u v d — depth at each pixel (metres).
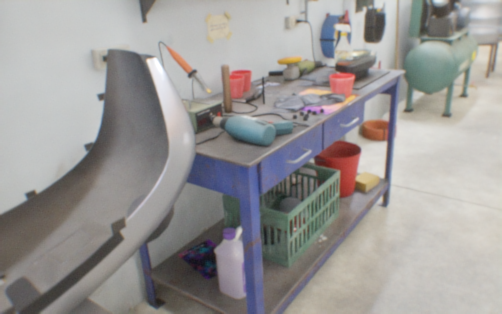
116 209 1.167
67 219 1.165
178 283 1.785
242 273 1.639
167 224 1.071
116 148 1.248
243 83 1.954
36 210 1.163
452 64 3.902
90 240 1.068
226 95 1.705
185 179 1.059
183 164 1.021
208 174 1.391
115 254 0.913
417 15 4.053
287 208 2.225
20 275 1.040
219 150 1.353
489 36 5.461
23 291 0.761
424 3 4.228
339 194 2.395
